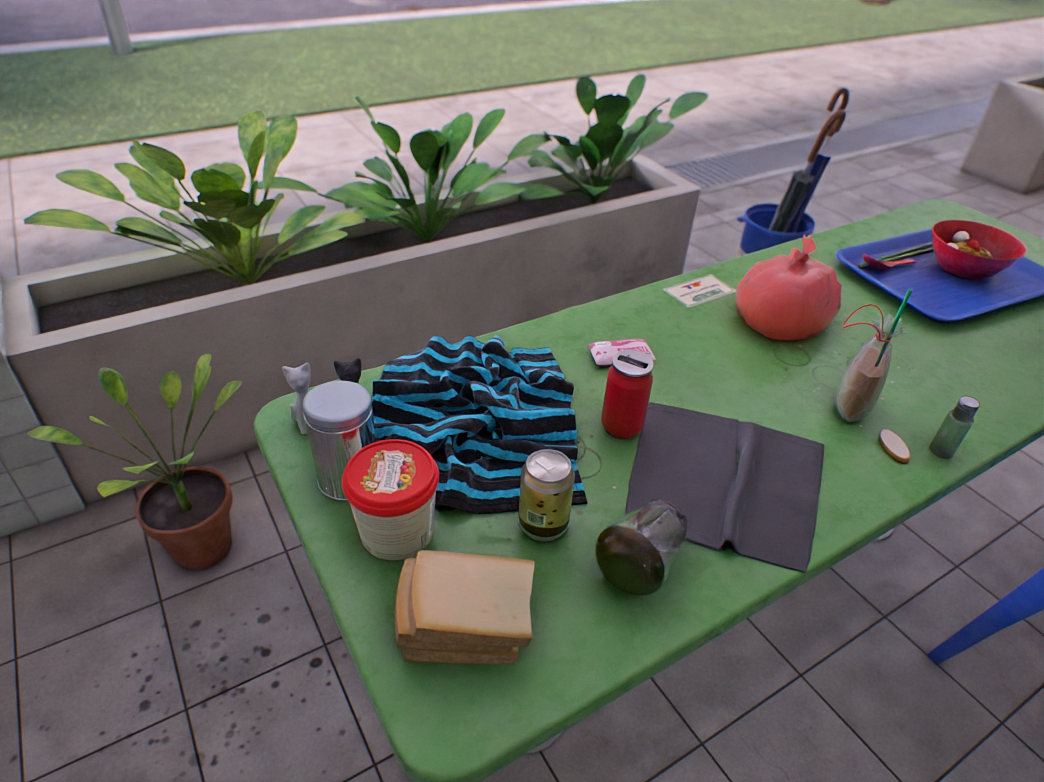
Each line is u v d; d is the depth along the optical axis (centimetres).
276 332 186.6
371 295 195.7
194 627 159.4
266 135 173.4
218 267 200.2
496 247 209.3
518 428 99.6
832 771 140.2
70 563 171.4
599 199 246.8
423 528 84.5
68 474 177.3
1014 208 363.6
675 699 150.7
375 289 195.3
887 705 151.4
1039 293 139.2
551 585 84.1
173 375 155.0
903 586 175.9
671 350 123.0
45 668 150.4
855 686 154.6
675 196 237.2
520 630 73.5
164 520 163.6
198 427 190.6
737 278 143.7
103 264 186.5
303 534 88.7
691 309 133.7
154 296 187.1
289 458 98.8
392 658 76.0
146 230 168.6
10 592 164.4
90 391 168.9
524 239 213.2
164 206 177.5
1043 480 207.4
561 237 220.6
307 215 192.1
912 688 154.7
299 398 99.7
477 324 223.0
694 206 245.0
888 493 98.1
